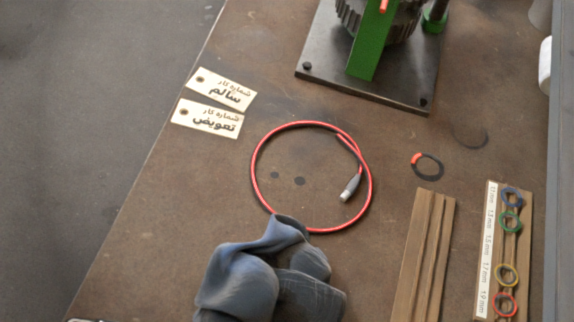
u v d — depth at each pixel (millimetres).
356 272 1021
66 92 2121
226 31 1220
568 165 634
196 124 1090
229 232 1002
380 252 1052
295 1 1312
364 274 1023
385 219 1088
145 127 2126
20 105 2055
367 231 1067
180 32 2379
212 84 1144
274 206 1046
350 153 1143
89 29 2279
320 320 936
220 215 1013
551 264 581
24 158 1964
